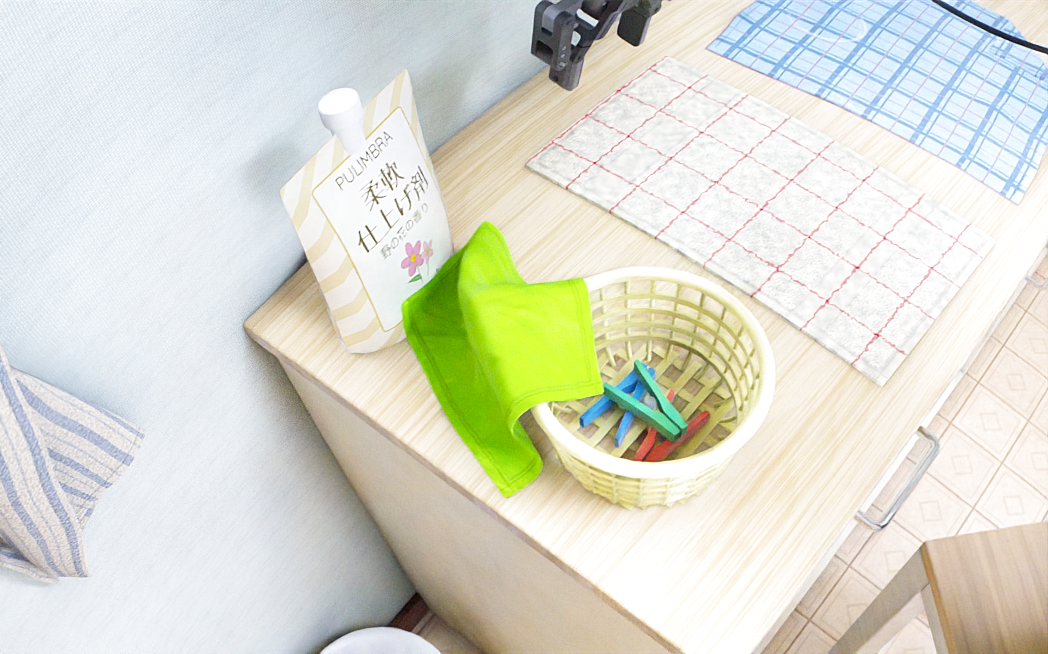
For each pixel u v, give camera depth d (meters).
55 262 0.476
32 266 0.459
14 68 0.330
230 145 0.541
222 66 0.475
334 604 1.217
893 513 0.751
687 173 0.727
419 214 0.602
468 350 0.677
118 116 0.433
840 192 0.725
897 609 0.838
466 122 0.749
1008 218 0.732
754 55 0.777
